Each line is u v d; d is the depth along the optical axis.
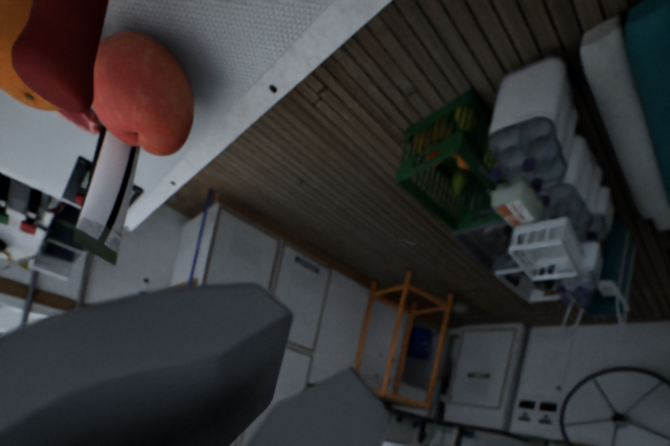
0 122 0.490
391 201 1.904
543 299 2.163
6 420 0.062
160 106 0.319
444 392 3.666
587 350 2.884
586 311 1.937
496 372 3.264
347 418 0.086
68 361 0.069
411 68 1.198
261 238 2.328
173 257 2.534
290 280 2.499
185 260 2.379
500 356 3.262
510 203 1.137
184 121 0.340
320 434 0.081
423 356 3.807
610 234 1.656
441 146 1.277
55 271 1.492
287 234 2.473
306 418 0.082
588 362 2.866
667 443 2.463
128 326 0.077
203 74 0.349
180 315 0.083
